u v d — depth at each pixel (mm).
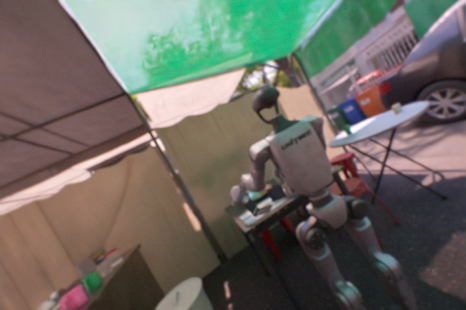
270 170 2495
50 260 1850
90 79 1821
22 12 1167
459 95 2497
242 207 1435
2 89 1476
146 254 2064
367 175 2493
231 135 2421
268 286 1565
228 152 2401
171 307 1236
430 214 1404
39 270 1812
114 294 1275
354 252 1435
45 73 1535
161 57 1682
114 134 3076
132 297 1439
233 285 1812
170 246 2132
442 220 1308
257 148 746
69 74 1656
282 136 717
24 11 1168
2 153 2119
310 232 750
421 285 1011
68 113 2033
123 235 2027
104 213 2028
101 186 2035
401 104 3075
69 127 2299
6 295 1723
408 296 799
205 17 1414
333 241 1662
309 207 805
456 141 2153
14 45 1273
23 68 1417
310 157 728
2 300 1719
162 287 2080
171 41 1531
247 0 1410
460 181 1558
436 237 1216
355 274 1263
